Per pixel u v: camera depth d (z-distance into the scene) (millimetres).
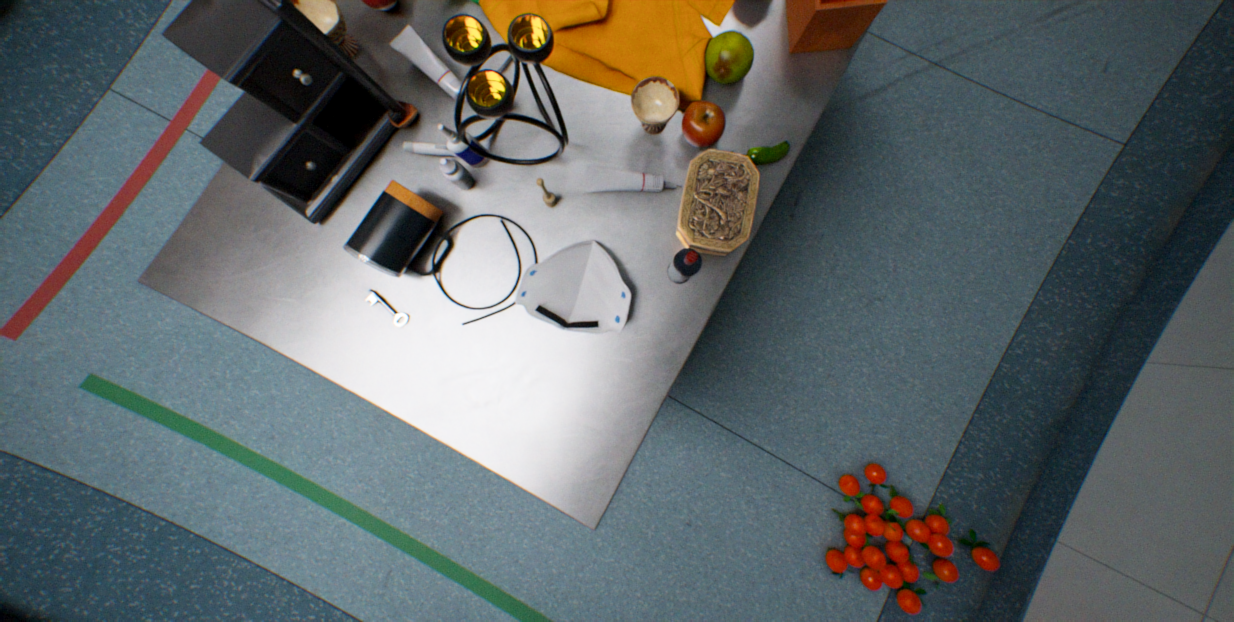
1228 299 1449
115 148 1699
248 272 761
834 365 1643
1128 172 1700
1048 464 1601
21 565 1591
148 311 1654
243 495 1604
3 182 1687
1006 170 1701
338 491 1604
